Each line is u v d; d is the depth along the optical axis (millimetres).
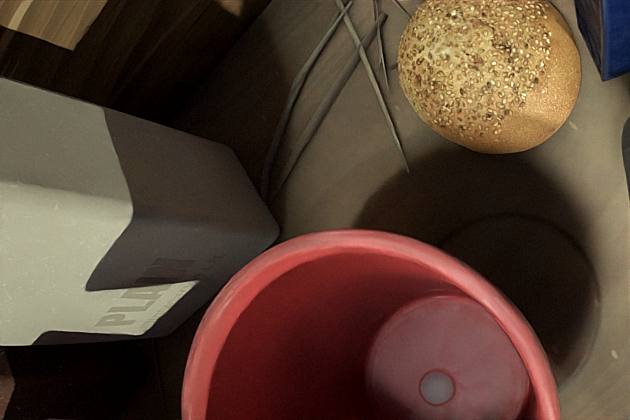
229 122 268
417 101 188
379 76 225
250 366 153
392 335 198
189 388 136
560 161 179
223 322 137
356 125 228
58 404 232
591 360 161
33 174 133
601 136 170
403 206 211
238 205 220
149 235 175
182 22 244
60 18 199
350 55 234
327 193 231
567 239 174
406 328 196
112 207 155
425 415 185
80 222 148
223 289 134
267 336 154
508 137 171
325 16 245
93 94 244
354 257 127
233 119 267
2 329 169
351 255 125
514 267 184
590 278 166
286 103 246
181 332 267
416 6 219
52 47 208
